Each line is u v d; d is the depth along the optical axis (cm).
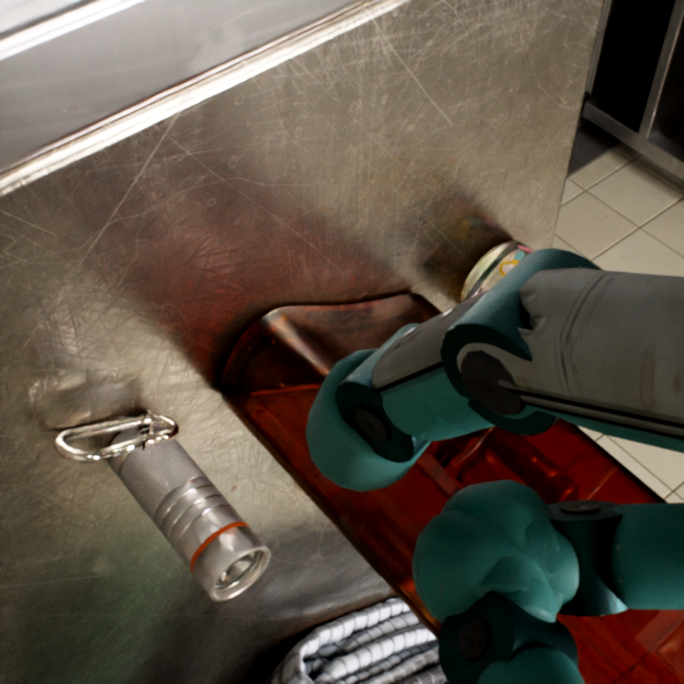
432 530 17.1
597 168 215.5
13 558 29.1
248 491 36.0
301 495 39.0
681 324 10.5
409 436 15.1
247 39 22.6
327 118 26.1
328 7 23.6
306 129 25.8
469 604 16.4
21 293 22.9
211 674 44.3
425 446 16.5
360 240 30.6
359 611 51.9
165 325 27.0
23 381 24.7
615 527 16.9
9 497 27.2
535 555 16.6
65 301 23.9
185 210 24.7
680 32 184.6
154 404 28.9
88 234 23.1
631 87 228.2
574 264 12.7
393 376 14.5
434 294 35.9
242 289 28.2
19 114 19.9
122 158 22.3
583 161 215.8
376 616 52.1
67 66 19.9
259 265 28.1
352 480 17.3
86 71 20.3
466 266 36.2
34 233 22.0
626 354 10.8
